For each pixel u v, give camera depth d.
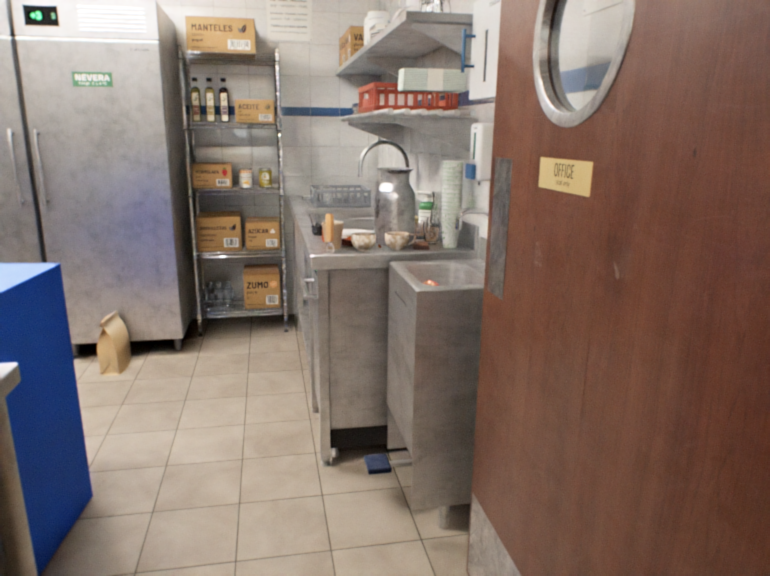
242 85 3.856
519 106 1.286
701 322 0.766
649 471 0.885
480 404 1.607
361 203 3.542
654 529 0.878
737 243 0.701
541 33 1.172
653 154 0.847
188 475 2.291
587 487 1.066
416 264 2.084
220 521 2.022
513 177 1.333
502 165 1.389
